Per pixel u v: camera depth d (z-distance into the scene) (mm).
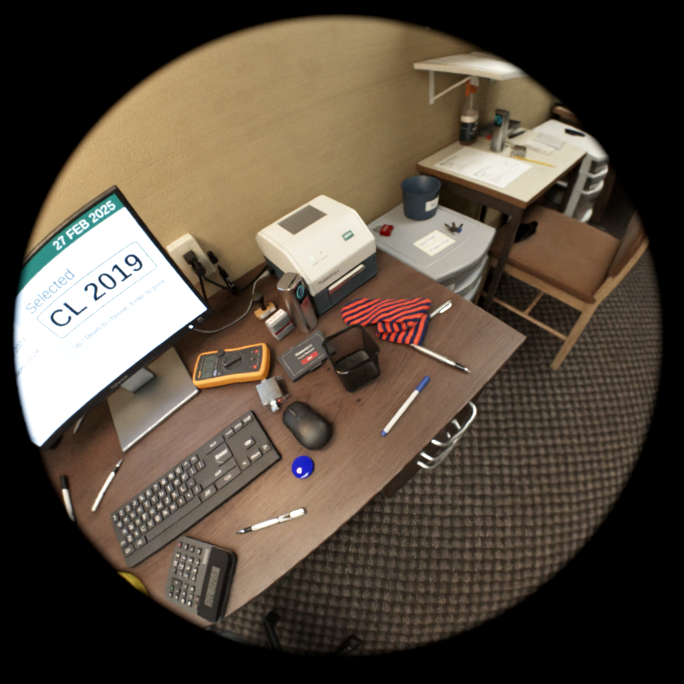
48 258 351
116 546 457
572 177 1046
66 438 622
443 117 969
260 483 496
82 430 628
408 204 935
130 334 513
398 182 1035
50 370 433
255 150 658
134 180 533
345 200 931
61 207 462
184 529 456
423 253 875
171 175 575
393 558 952
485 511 982
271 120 635
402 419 518
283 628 860
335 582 936
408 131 913
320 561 985
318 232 616
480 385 527
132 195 547
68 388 475
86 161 448
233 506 480
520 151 927
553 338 1322
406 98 823
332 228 623
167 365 680
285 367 613
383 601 875
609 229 1672
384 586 904
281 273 726
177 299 542
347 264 644
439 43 745
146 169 536
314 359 611
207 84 504
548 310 1416
